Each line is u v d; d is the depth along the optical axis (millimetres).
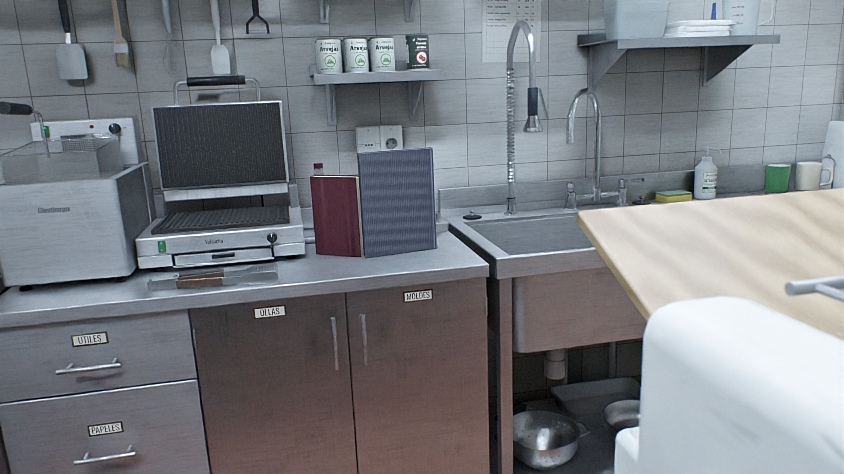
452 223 2074
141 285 1556
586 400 2423
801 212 582
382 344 1622
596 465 2018
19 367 1444
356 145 2111
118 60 1867
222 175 1889
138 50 1910
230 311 1519
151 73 1932
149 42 1912
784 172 2195
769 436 252
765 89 2395
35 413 1475
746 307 324
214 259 1675
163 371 1517
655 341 329
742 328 297
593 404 2391
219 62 1928
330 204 1726
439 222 2093
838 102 2476
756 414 259
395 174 1698
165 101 1958
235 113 1873
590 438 2172
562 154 2278
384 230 1719
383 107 2104
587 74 2231
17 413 1466
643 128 2323
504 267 1643
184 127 1846
